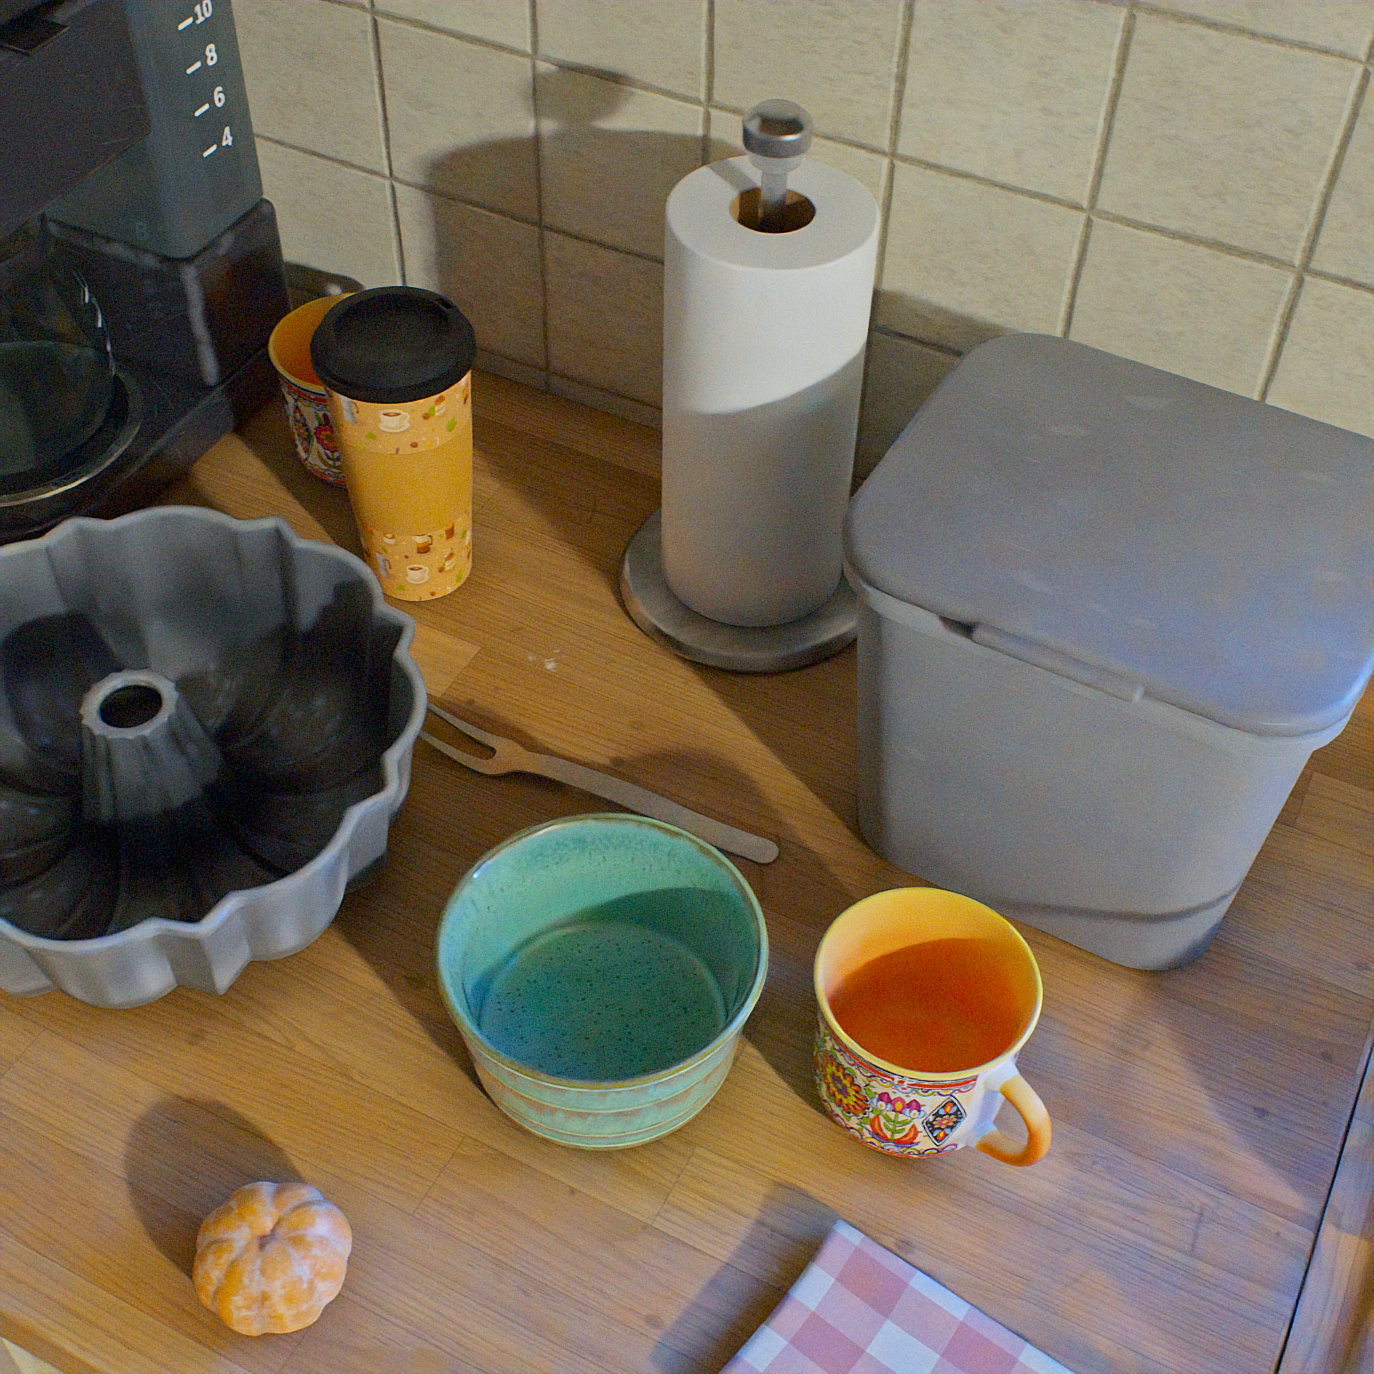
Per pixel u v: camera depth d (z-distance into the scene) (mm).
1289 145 801
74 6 846
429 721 935
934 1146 748
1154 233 860
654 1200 754
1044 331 924
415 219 1079
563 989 813
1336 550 739
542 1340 712
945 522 746
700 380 863
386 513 942
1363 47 759
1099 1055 806
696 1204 753
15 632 896
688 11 898
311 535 1030
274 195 1121
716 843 881
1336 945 850
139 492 1017
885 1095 722
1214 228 844
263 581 909
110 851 835
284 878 745
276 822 873
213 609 928
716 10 891
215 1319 715
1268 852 887
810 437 881
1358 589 723
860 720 826
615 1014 806
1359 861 884
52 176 870
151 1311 717
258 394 1092
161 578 914
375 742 898
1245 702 679
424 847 879
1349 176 797
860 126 896
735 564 937
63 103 860
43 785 895
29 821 877
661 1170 764
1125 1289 732
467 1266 733
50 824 872
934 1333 702
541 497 1057
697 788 908
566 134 984
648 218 996
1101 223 869
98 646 924
